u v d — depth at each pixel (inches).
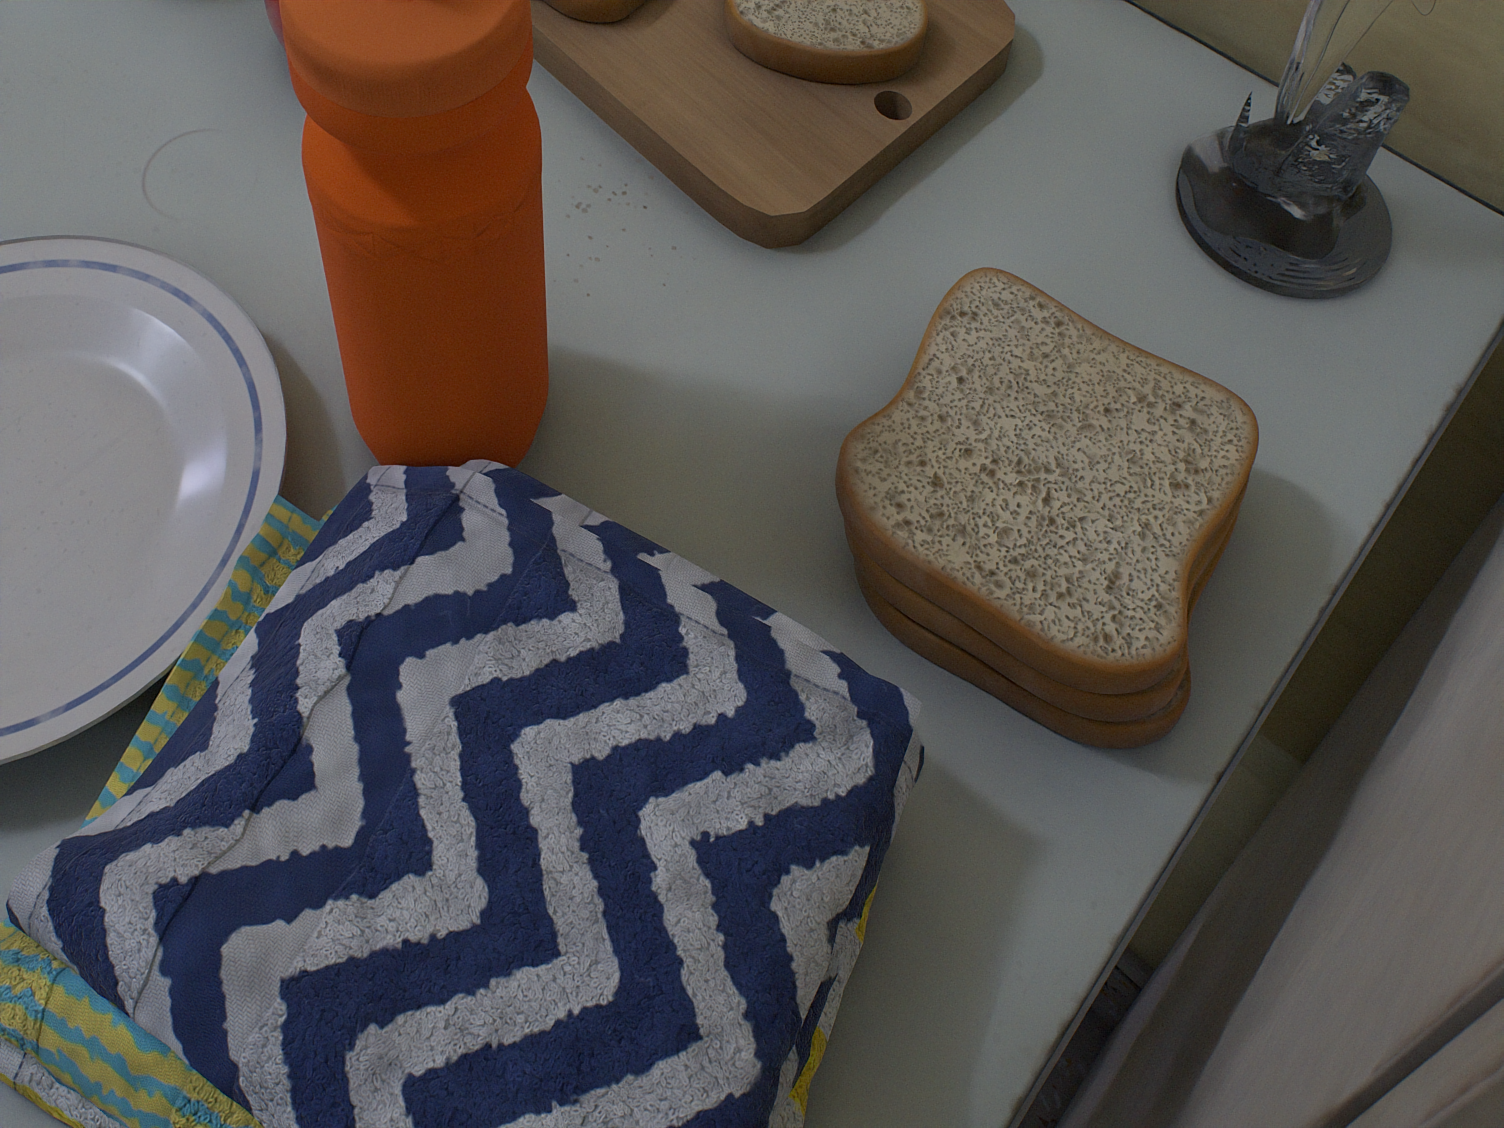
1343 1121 9.27
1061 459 17.96
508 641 16.03
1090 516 17.49
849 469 17.81
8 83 24.04
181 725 16.32
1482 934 8.29
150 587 18.07
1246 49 25.35
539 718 15.51
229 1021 13.69
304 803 14.93
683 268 21.90
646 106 23.02
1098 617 16.68
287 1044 13.55
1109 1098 28.64
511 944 14.14
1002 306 19.44
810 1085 15.30
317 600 16.84
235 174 22.93
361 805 14.92
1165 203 22.76
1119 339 19.12
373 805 14.93
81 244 20.94
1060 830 16.91
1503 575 17.83
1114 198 22.82
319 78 14.72
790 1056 14.26
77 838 15.13
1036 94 24.19
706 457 19.88
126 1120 14.17
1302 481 19.77
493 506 17.11
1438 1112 7.46
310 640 16.22
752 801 15.00
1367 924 12.11
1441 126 23.55
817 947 14.30
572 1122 13.26
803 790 15.11
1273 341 21.17
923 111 22.99
